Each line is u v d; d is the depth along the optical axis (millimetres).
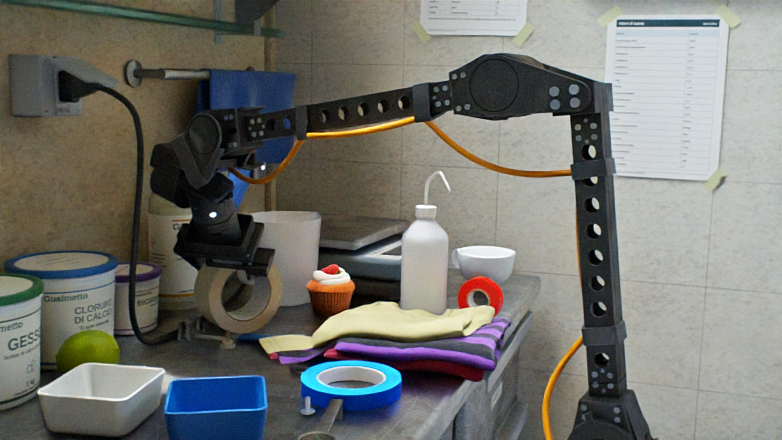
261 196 1812
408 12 1692
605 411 870
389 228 1582
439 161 1713
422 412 953
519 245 1686
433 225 1340
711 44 1527
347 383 1039
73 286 1047
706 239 1576
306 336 1203
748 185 1541
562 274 1667
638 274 1623
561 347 1688
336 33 1744
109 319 1101
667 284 1609
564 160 1637
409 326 1135
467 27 1658
